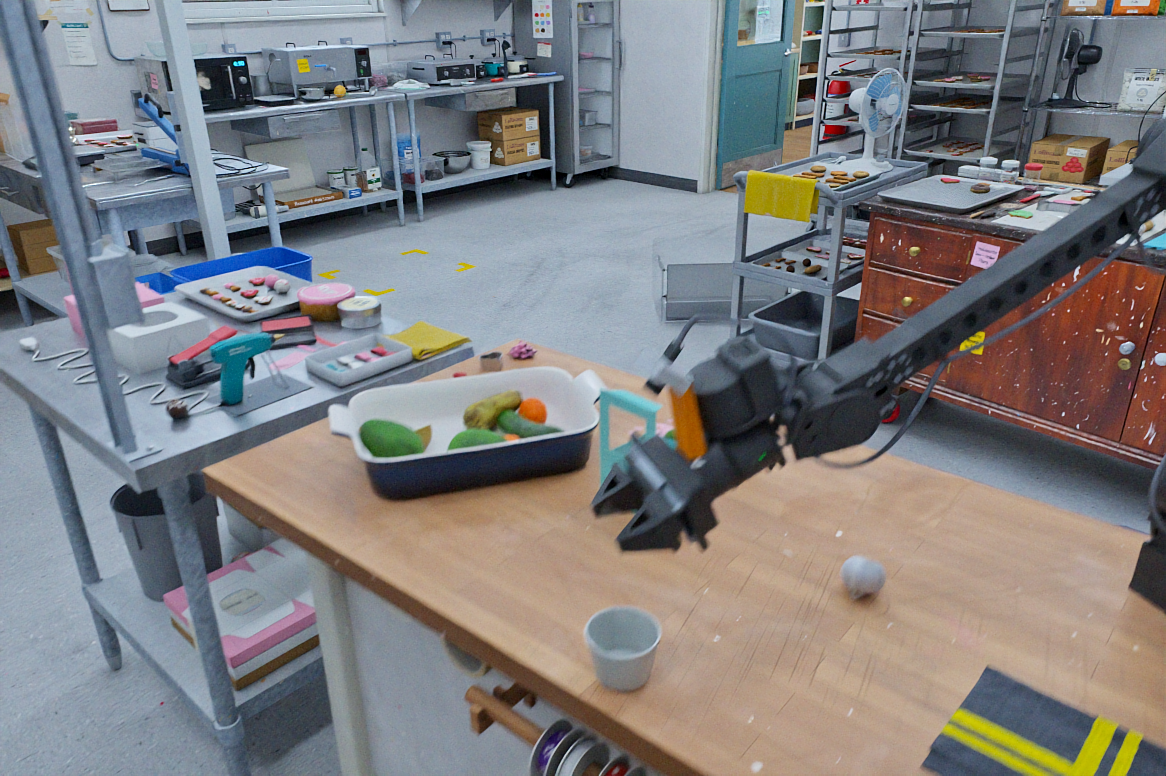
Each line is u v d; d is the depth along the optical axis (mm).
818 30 10153
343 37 6264
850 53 5600
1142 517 2885
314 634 1949
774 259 3769
